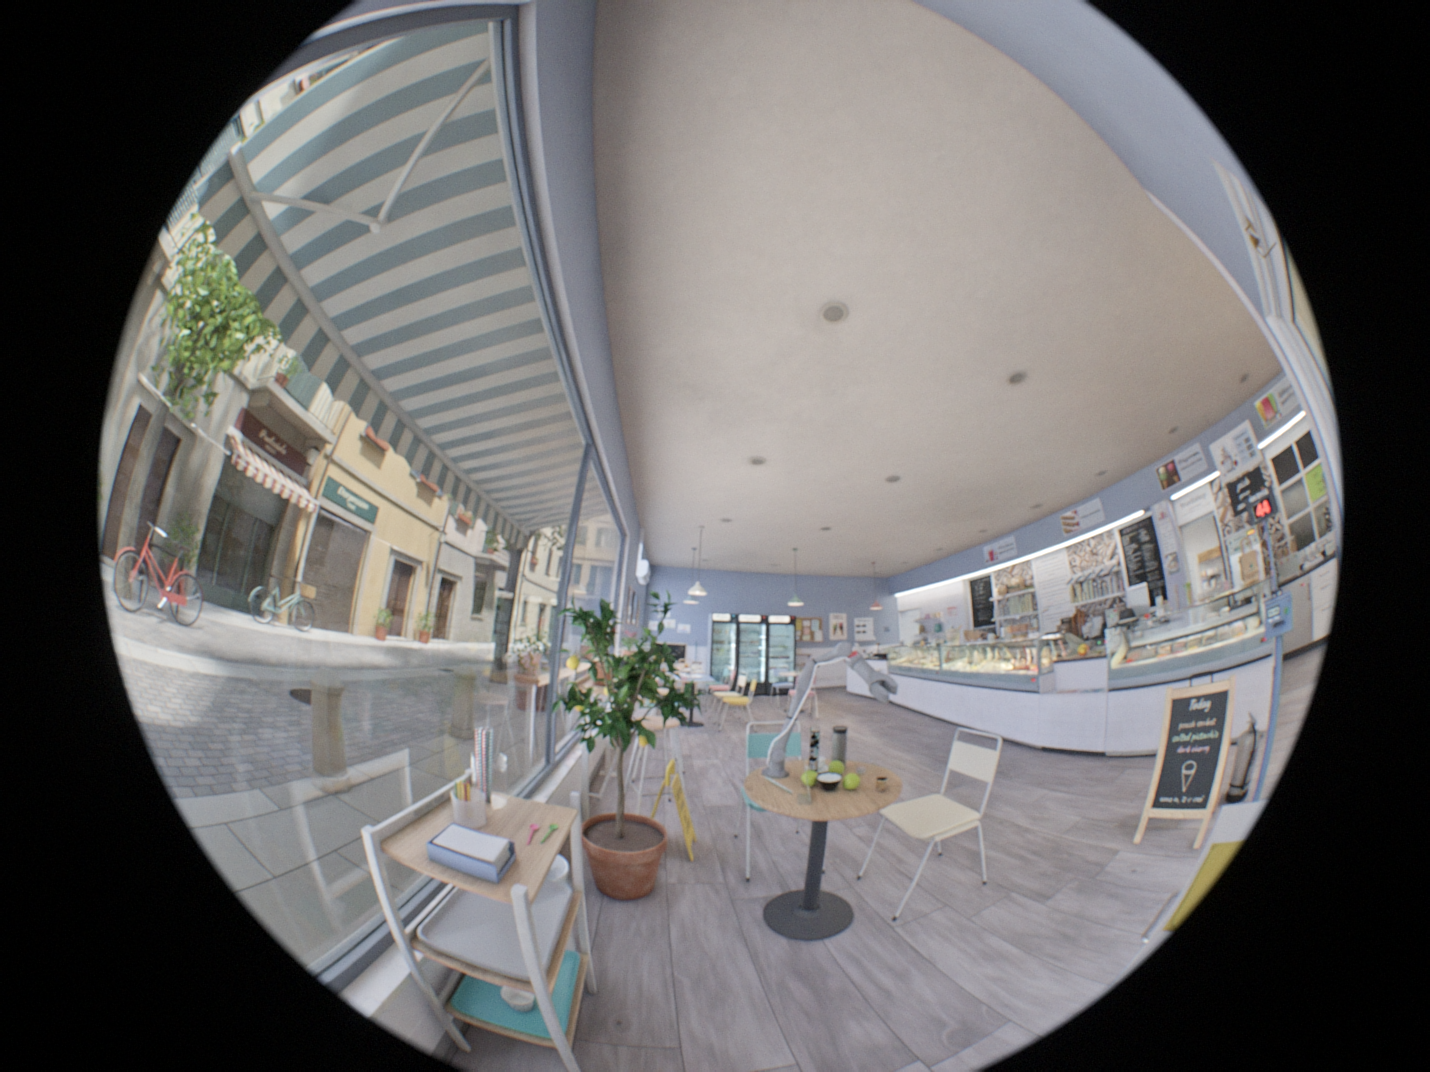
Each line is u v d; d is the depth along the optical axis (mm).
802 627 9233
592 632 1530
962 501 4510
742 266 1696
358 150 439
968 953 387
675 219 1433
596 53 602
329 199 524
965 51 397
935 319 1856
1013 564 6003
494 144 782
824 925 793
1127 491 3237
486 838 398
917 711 4993
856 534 6105
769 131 988
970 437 3028
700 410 2992
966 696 3616
